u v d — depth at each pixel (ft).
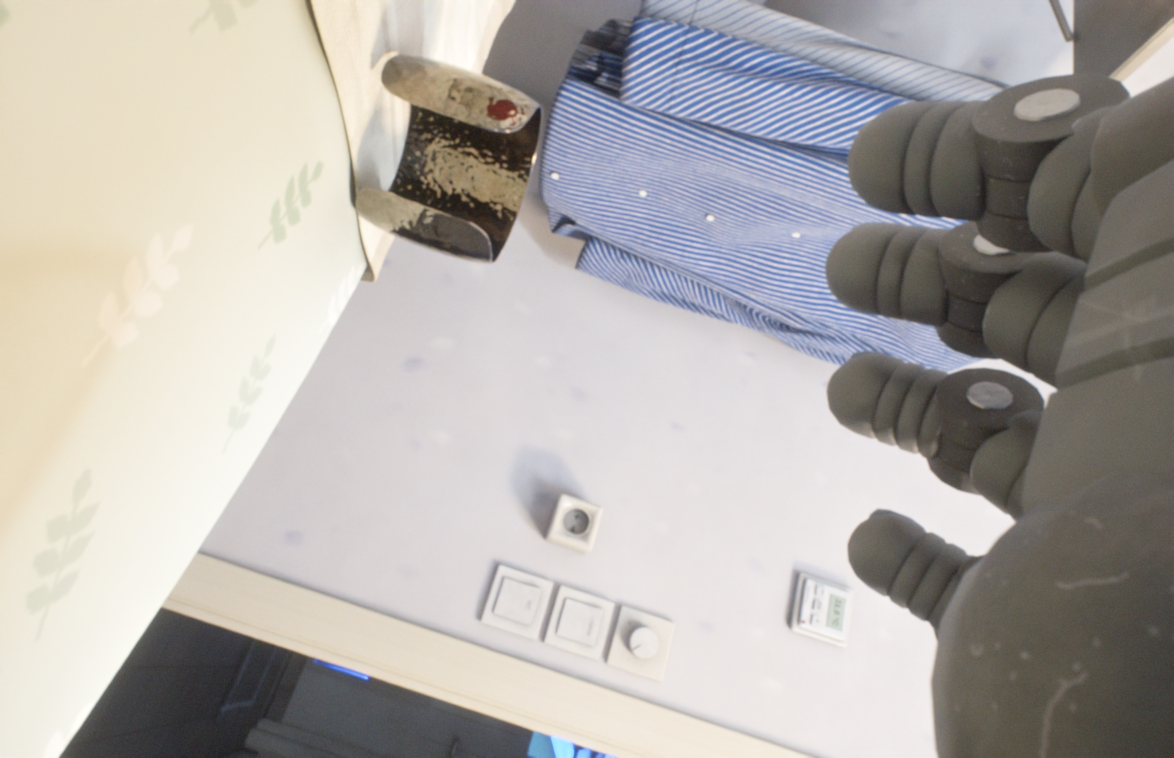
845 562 3.530
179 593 3.015
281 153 0.605
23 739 0.514
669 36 2.427
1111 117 0.212
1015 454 0.443
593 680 3.157
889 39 3.310
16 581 0.451
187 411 0.592
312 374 3.503
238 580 3.067
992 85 2.501
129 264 0.458
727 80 2.434
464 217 0.884
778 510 3.583
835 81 2.451
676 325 3.904
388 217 0.776
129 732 7.211
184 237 0.507
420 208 0.752
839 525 3.599
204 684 8.869
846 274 0.497
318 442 3.381
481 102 0.717
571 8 3.661
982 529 3.704
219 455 0.679
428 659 3.057
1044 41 3.111
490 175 0.883
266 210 0.612
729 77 2.426
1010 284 0.419
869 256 0.485
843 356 3.720
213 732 9.818
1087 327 0.170
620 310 3.889
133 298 0.473
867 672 3.343
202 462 0.649
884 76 2.480
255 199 0.588
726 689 3.224
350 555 3.209
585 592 3.296
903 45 3.316
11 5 0.319
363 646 3.040
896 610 3.475
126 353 0.485
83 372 0.448
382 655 3.038
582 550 3.278
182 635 7.721
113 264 0.443
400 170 0.880
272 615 3.035
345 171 0.753
